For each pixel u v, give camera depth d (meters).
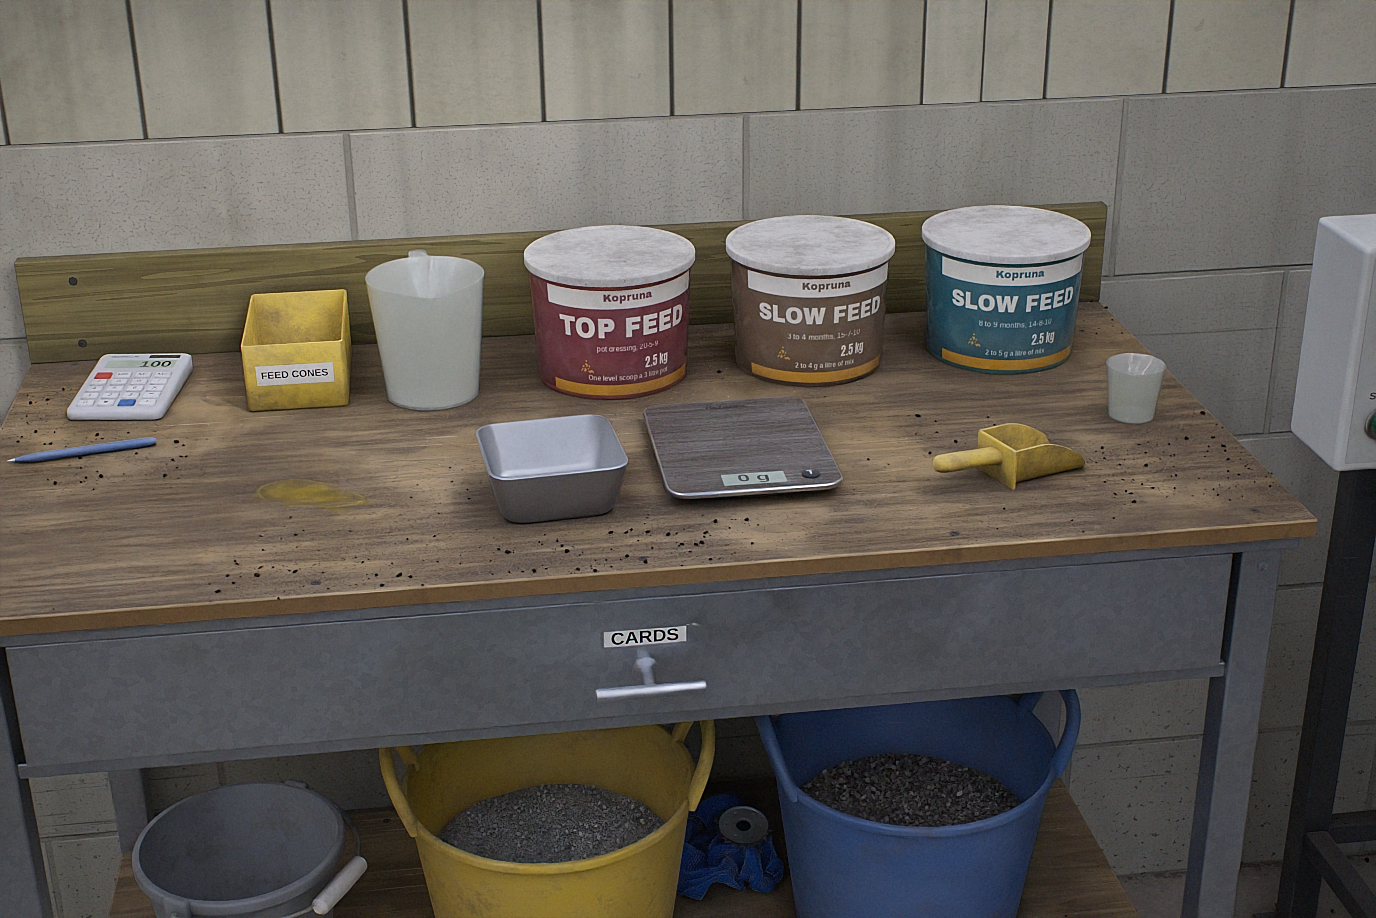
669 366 2.036
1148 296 2.320
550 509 1.746
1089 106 2.208
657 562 1.683
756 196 2.196
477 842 2.154
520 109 2.115
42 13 2.002
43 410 2.012
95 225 2.102
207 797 2.148
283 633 1.665
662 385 2.038
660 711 1.754
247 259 2.118
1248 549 1.762
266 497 1.812
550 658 1.714
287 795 2.159
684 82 2.129
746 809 2.330
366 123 2.097
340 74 2.071
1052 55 2.176
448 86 2.093
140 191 2.093
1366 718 2.634
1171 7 2.175
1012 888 2.110
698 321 2.225
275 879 2.194
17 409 2.015
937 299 2.087
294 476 1.855
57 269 2.093
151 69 2.041
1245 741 1.866
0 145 2.054
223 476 1.856
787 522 1.753
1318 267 1.769
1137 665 1.808
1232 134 2.248
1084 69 2.189
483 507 1.788
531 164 2.143
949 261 2.049
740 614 1.723
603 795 2.240
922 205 2.229
